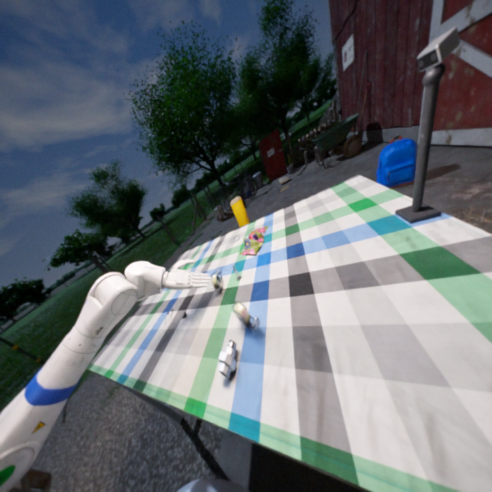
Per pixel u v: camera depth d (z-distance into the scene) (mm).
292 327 322
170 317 622
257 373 291
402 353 212
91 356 347
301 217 673
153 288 454
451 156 1555
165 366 431
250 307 429
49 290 33448
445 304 226
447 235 296
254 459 714
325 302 325
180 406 321
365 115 3133
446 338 201
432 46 244
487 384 163
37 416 281
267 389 263
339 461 175
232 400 279
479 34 1260
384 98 2517
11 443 258
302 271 427
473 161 1356
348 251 394
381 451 166
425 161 312
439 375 183
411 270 284
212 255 909
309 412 216
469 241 269
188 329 502
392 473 154
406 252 314
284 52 13607
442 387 175
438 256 277
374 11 2314
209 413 283
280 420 226
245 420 247
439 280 251
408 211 375
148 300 910
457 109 1525
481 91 1325
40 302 32004
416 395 181
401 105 2226
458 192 1200
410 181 1571
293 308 354
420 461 151
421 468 148
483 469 135
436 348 199
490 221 933
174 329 544
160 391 377
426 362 195
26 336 8058
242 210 1119
